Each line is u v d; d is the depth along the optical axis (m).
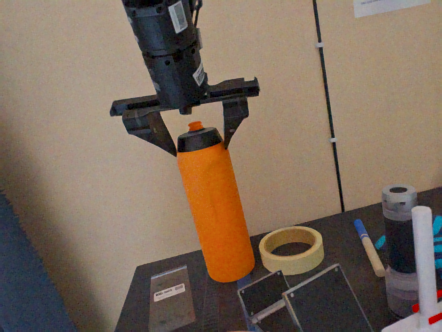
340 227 0.531
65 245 0.606
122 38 0.533
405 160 0.655
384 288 0.376
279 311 0.359
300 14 0.560
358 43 0.586
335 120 0.615
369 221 0.529
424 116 0.637
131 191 0.598
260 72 0.576
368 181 0.656
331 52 0.583
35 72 0.529
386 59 0.599
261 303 0.371
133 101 0.355
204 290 0.447
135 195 0.600
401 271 0.313
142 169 0.590
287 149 0.617
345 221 0.546
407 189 0.301
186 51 0.296
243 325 0.368
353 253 0.455
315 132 0.616
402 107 0.627
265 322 0.346
